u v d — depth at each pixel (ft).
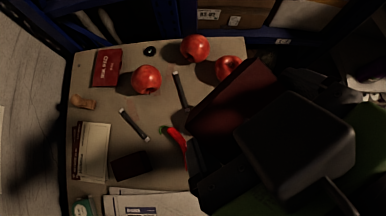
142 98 1.510
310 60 3.040
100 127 1.473
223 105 0.425
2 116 1.020
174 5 1.770
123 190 1.353
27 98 1.308
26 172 1.224
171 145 1.432
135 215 1.292
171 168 1.401
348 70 2.460
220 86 0.508
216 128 0.441
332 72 3.768
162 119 1.471
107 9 2.890
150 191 1.347
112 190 1.357
